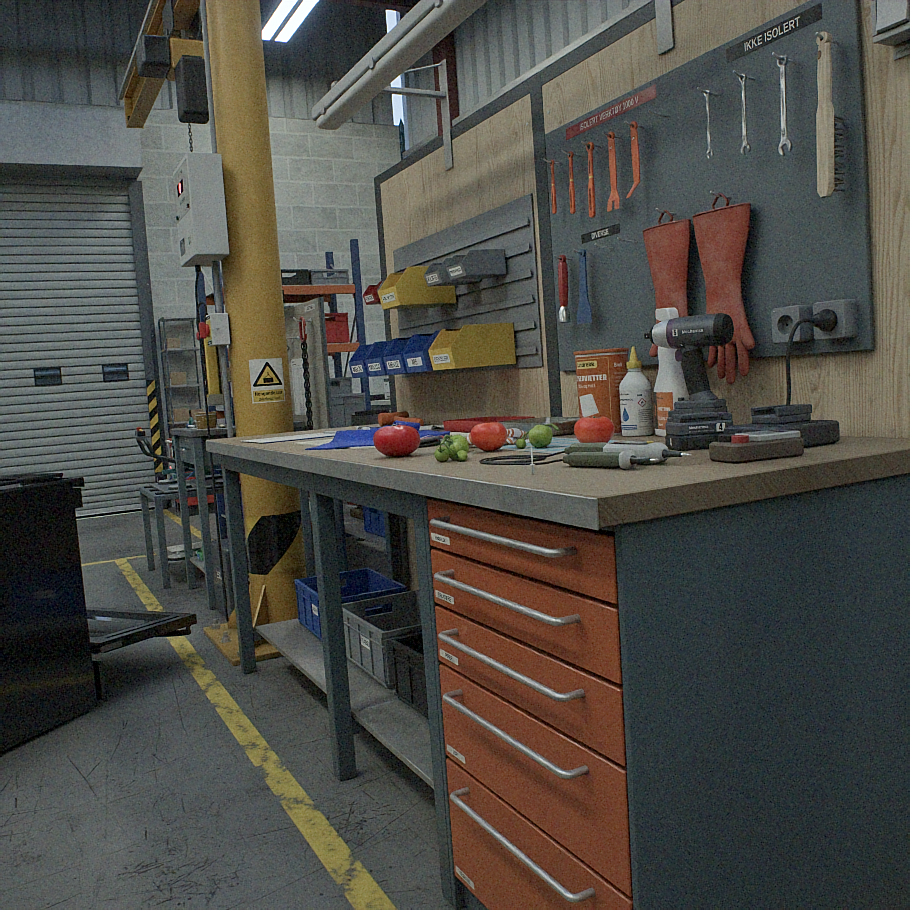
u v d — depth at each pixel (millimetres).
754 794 1235
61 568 2834
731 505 1189
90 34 8042
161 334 8355
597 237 2197
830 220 1577
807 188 1614
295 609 3624
